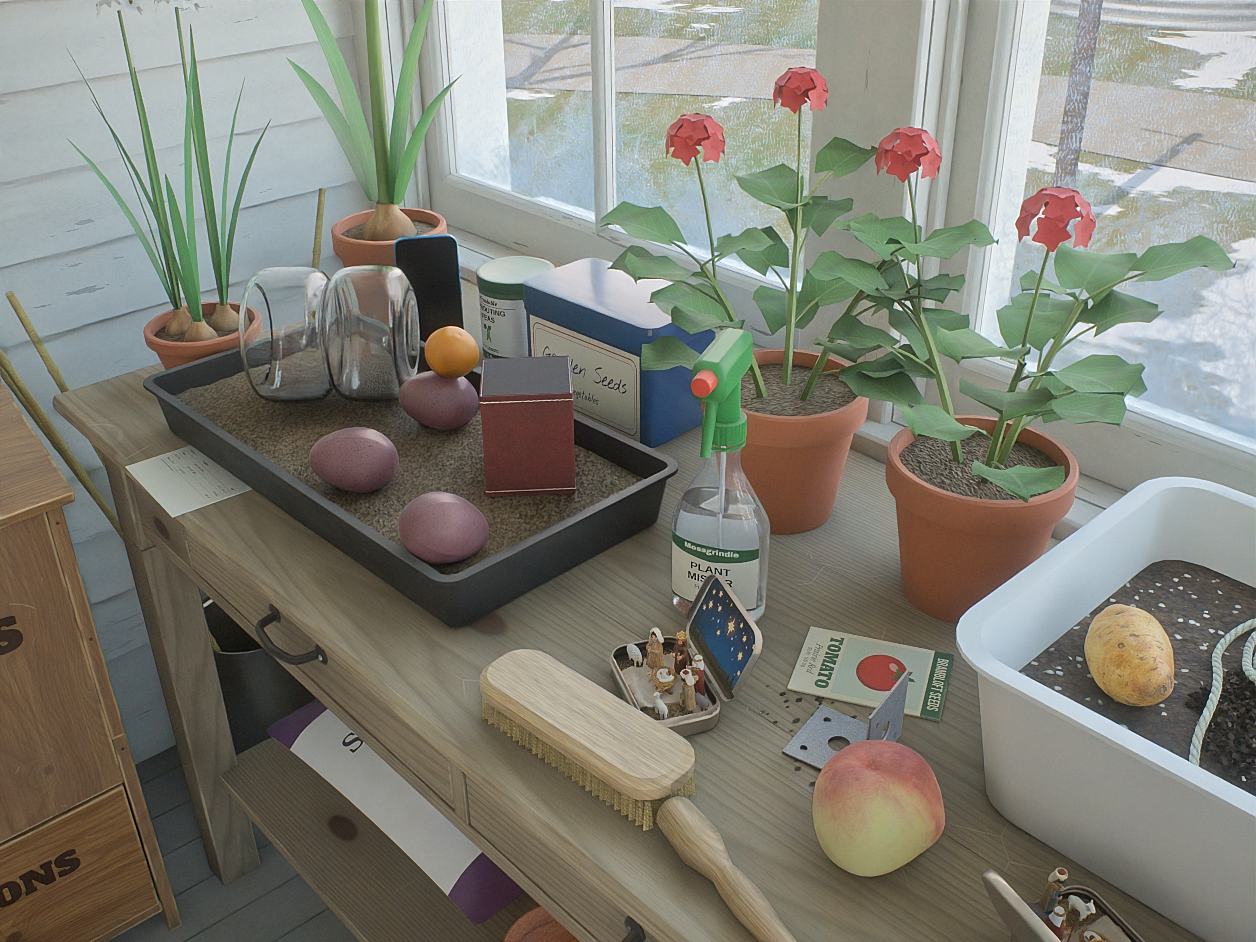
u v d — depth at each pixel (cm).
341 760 154.2
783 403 108.0
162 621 148.0
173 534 132.9
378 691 93.8
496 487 109.0
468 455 116.4
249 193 172.2
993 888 66.7
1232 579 91.2
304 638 113.4
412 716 90.7
